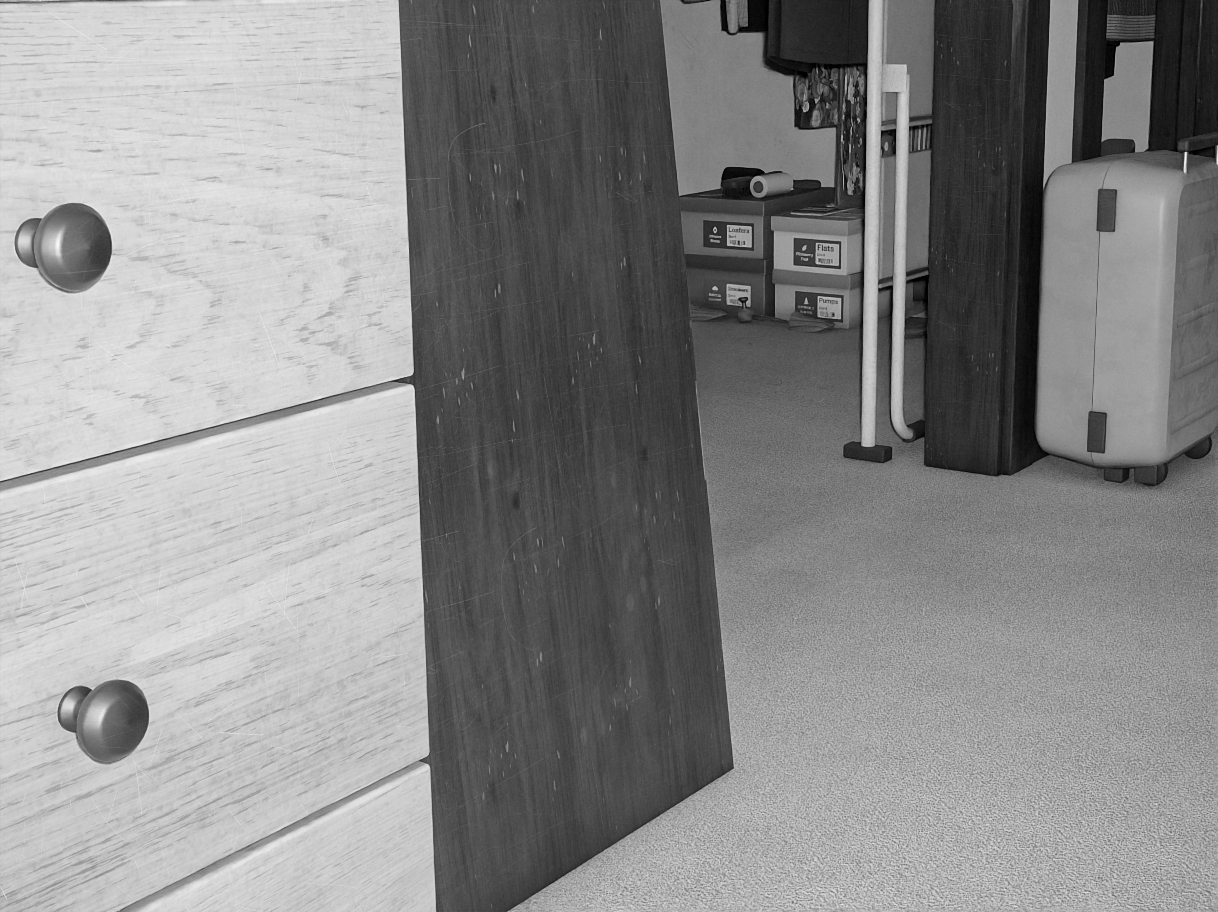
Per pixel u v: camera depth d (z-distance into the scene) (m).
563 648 1.552
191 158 0.810
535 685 1.523
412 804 0.989
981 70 2.694
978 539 2.495
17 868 0.783
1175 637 2.113
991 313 2.761
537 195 1.511
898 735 1.850
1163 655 2.057
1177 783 1.730
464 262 1.441
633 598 1.630
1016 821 1.657
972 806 1.688
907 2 2.851
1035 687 1.970
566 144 1.540
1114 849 1.600
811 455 2.954
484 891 1.477
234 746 0.877
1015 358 2.773
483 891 1.476
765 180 4.124
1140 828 1.639
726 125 4.661
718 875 1.565
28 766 0.780
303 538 0.896
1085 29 2.835
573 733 1.565
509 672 1.496
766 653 2.083
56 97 0.750
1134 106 4.056
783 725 1.880
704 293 4.218
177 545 0.832
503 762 1.492
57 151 0.753
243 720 0.879
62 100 0.752
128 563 0.810
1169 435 2.707
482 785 1.472
